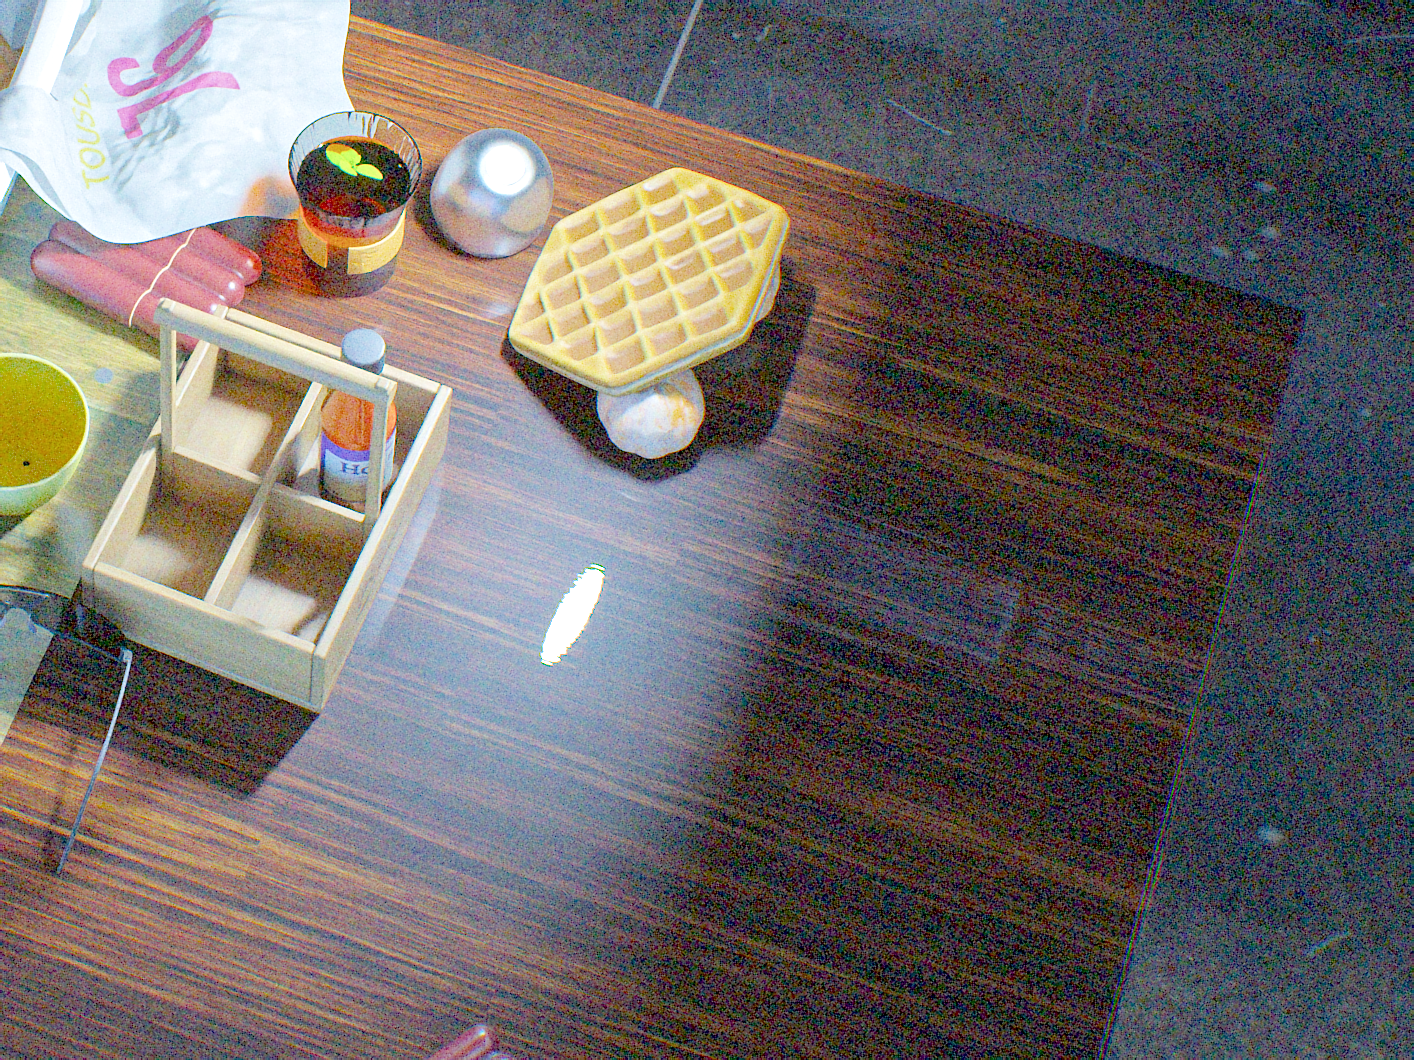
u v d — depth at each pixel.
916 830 2.171
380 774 2.193
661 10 3.690
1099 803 2.181
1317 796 3.194
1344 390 3.431
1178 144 3.594
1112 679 2.228
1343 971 3.101
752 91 3.631
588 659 2.236
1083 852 2.163
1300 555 3.331
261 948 2.129
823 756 2.199
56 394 2.285
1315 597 3.306
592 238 2.376
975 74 3.643
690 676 2.230
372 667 2.234
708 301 2.277
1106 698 2.221
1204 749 3.220
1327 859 3.160
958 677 2.229
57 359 2.359
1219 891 3.143
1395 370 3.444
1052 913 2.141
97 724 2.212
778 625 2.249
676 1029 2.101
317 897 2.147
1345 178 3.570
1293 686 3.255
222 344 2.119
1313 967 3.103
